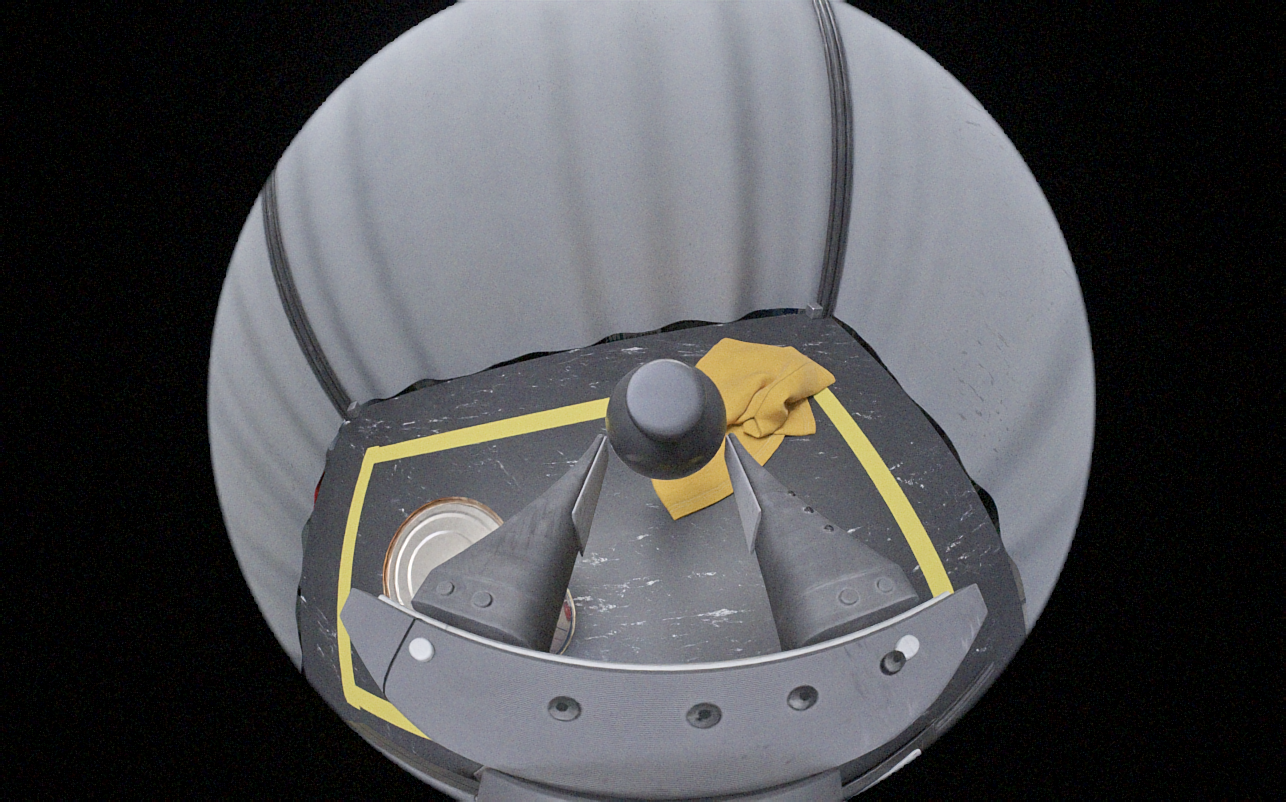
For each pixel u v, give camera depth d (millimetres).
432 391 569
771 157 449
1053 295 104
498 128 318
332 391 466
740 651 241
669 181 464
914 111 199
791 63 286
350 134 186
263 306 221
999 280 211
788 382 424
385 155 259
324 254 312
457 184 365
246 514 127
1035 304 149
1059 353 116
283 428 301
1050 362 137
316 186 207
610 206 471
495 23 148
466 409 521
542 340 606
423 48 124
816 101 344
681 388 103
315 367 414
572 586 306
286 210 185
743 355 528
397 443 469
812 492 366
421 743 106
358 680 140
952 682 109
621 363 576
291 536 251
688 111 369
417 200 346
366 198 300
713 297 618
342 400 500
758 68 306
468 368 586
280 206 162
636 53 271
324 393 462
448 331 522
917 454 376
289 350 332
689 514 365
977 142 114
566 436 463
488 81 247
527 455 441
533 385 552
